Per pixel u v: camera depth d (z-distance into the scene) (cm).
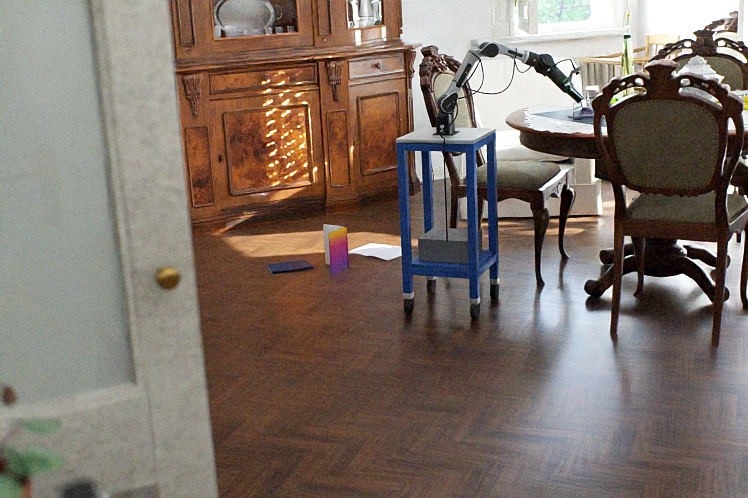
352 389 361.8
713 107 355.9
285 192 617.1
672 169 373.2
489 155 436.5
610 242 534.2
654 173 377.7
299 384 368.9
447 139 412.6
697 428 316.9
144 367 142.5
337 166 626.2
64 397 140.0
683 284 458.6
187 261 141.8
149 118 135.3
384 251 535.8
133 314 140.4
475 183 413.6
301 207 621.4
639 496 278.4
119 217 136.8
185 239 141.0
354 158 634.0
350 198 632.8
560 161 601.7
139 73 133.5
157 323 141.8
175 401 145.4
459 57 709.4
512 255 519.9
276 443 322.7
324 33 610.4
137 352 141.8
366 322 431.2
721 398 337.5
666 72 354.6
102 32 130.5
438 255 433.4
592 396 344.9
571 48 748.6
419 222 599.3
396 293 468.2
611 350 385.0
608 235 548.2
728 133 381.0
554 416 331.2
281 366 387.0
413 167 674.5
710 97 434.6
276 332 424.8
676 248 451.7
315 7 605.5
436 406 343.8
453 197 477.8
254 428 334.4
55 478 140.1
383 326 425.1
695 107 358.4
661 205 393.8
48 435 138.4
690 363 368.4
